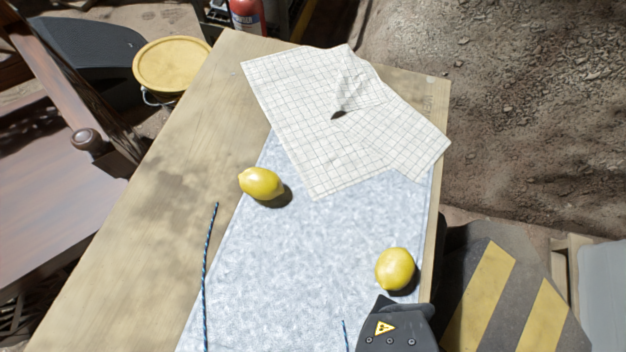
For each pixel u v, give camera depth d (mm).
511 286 940
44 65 724
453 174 1284
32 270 753
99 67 1221
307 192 492
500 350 859
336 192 496
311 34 1796
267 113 556
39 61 728
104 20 1718
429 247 471
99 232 444
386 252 420
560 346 875
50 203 828
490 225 1131
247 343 393
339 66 613
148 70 1126
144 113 1467
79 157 893
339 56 636
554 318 907
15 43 747
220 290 418
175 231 453
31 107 956
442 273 942
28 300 843
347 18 1646
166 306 408
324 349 396
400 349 273
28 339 1004
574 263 1171
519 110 1097
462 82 1069
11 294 770
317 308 417
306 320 410
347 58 615
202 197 479
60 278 865
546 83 1026
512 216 1344
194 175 495
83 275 417
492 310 904
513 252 1091
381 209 489
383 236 469
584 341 886
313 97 578
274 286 426
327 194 492
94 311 399
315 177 504
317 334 403
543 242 1328
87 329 390
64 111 673
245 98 571
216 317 403
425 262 460
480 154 1219
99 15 1733
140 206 465
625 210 1271
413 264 410
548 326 896
